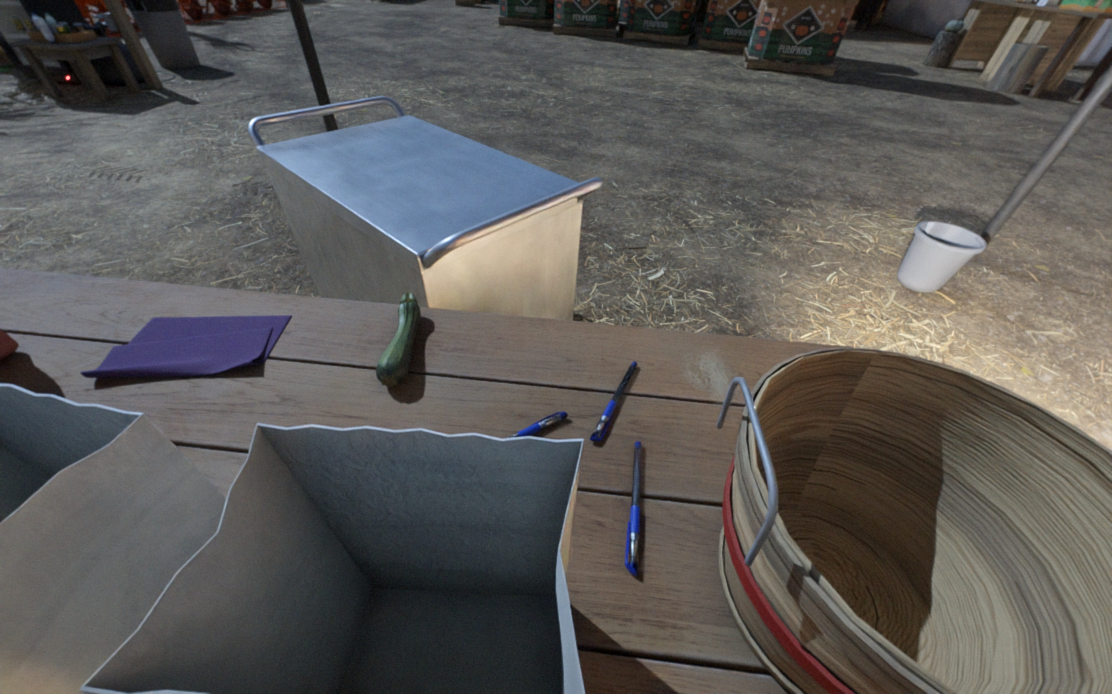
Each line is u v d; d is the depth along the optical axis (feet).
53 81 13.635
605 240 8.326
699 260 7.905
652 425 1.750
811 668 0.874
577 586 1.299
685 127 13.894
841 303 7.071
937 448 1.232
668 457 1.642
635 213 9.213
